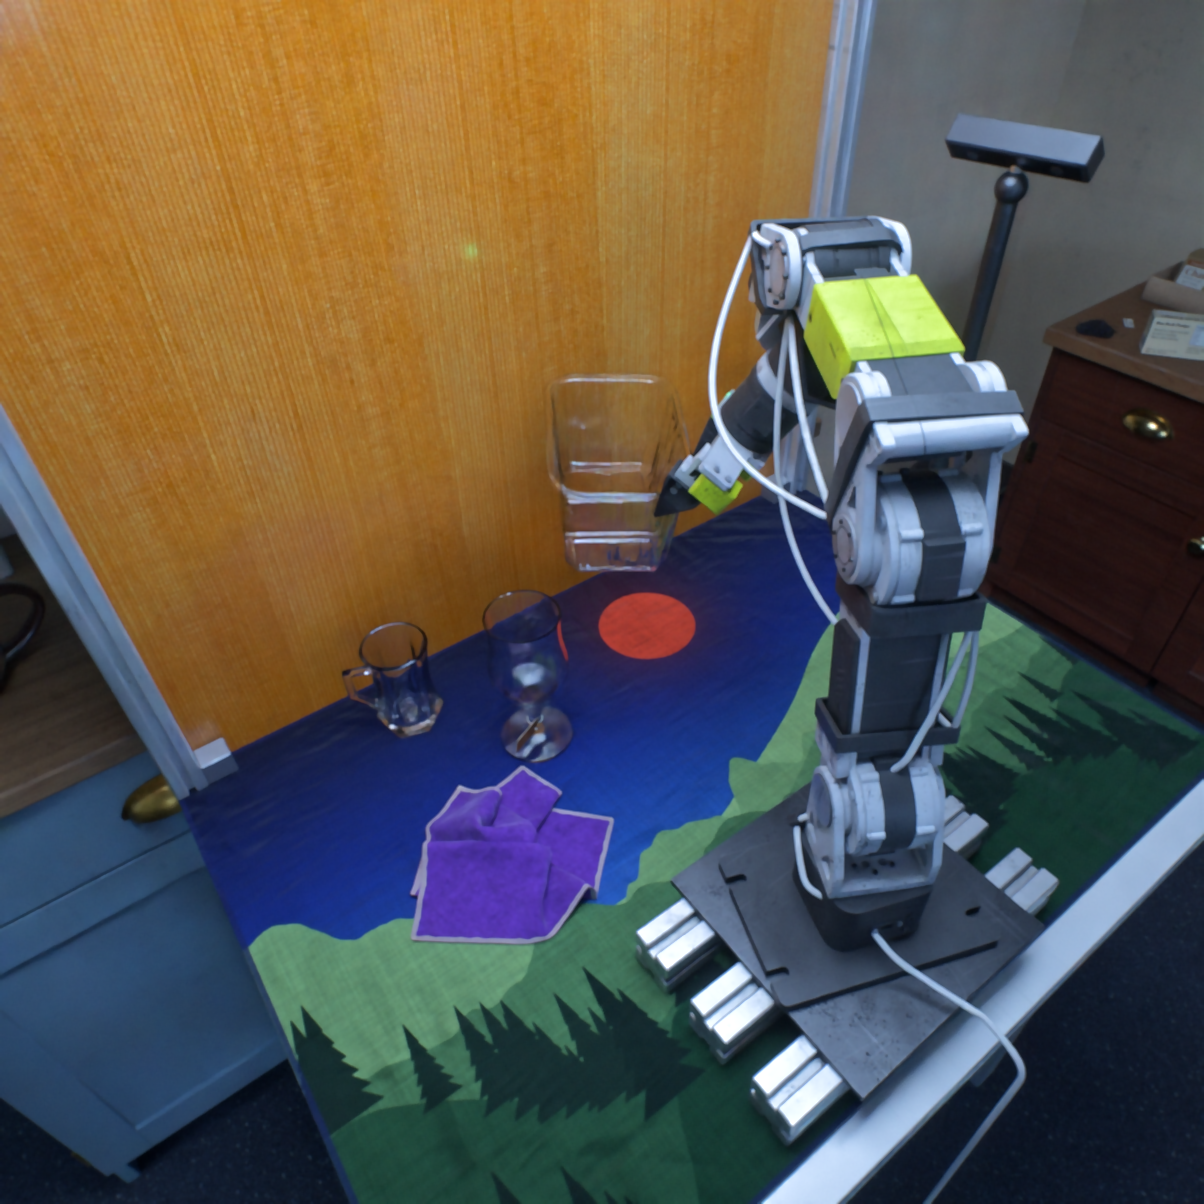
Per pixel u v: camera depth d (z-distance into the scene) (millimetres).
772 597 1031
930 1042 654
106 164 562
